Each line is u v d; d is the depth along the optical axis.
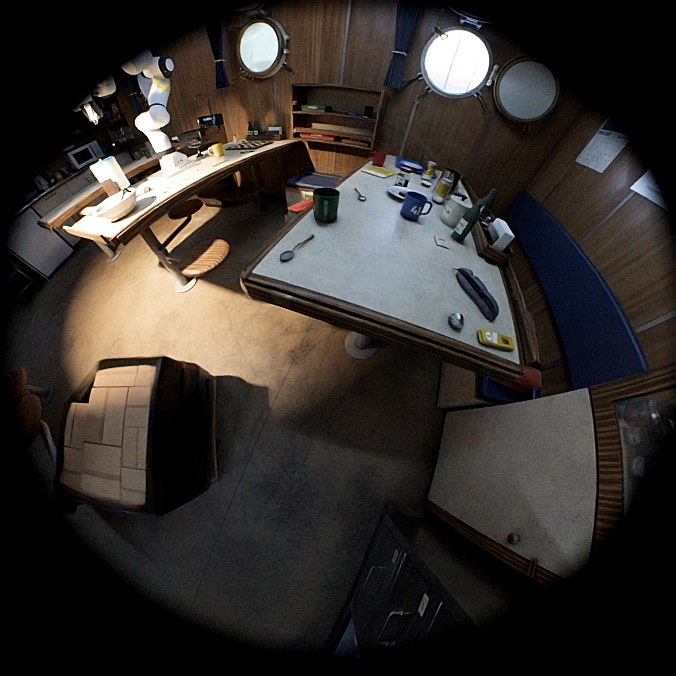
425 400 1.031
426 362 1.152
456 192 0.872
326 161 1.408
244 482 0.719
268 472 0.763
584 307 0.499
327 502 0.723
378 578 0.373
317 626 0.343
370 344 1.158
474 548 0.347
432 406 1.016
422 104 0.801
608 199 0.372
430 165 0.823
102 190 0.789
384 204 0.639
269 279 0.394
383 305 0.392
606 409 0.218
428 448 0.895
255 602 0.386
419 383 1.080
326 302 0.380
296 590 0.456
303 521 0.661
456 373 0.905
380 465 0.838
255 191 1.203
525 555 0.200
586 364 0.443
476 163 1.022
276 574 0.493
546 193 0.781
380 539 0.521
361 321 0.375
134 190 0.486
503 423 0.530
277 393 0.966
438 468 0.751
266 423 0.882
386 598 0.280
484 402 0.673
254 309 1.200
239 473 0.737
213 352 1.024
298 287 0.391
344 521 0.679
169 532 0.495
